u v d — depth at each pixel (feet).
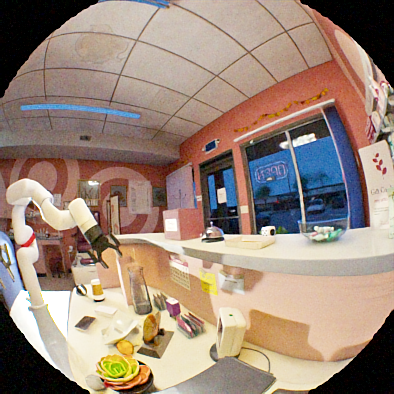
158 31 3.050
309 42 2.767
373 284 0.364
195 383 0.408
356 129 3.415
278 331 0.803
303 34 2.473
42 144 6.118
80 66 3.421
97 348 0.773
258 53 4.190
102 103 6.259
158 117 8.752
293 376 0.397
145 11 1.997
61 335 0.785
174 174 12.875
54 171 8.322
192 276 1.677
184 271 1.800
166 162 13.864
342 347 0.333
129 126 9.119
